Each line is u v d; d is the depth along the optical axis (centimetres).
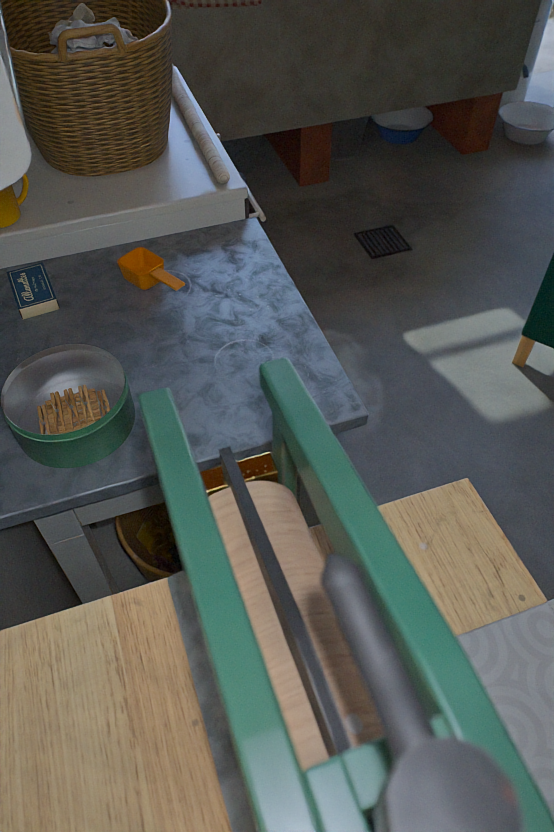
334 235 256.6
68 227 117.3
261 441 90.4
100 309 108.5
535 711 53.4
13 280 110.1
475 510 66.7
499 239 254.5
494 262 245.0
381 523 37.6
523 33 254.5
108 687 56.4
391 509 66.8
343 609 25.5
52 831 49.6
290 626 41.8
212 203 123.7
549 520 172.8
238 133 245.3
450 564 62.8
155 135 124.9
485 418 195.7
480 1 239.0
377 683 23.6
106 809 50.5
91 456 86.8
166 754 53.0
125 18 140.4
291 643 43.3
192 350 102.1
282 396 46.6
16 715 55.0
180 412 93.9
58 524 93.9
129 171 127.6
